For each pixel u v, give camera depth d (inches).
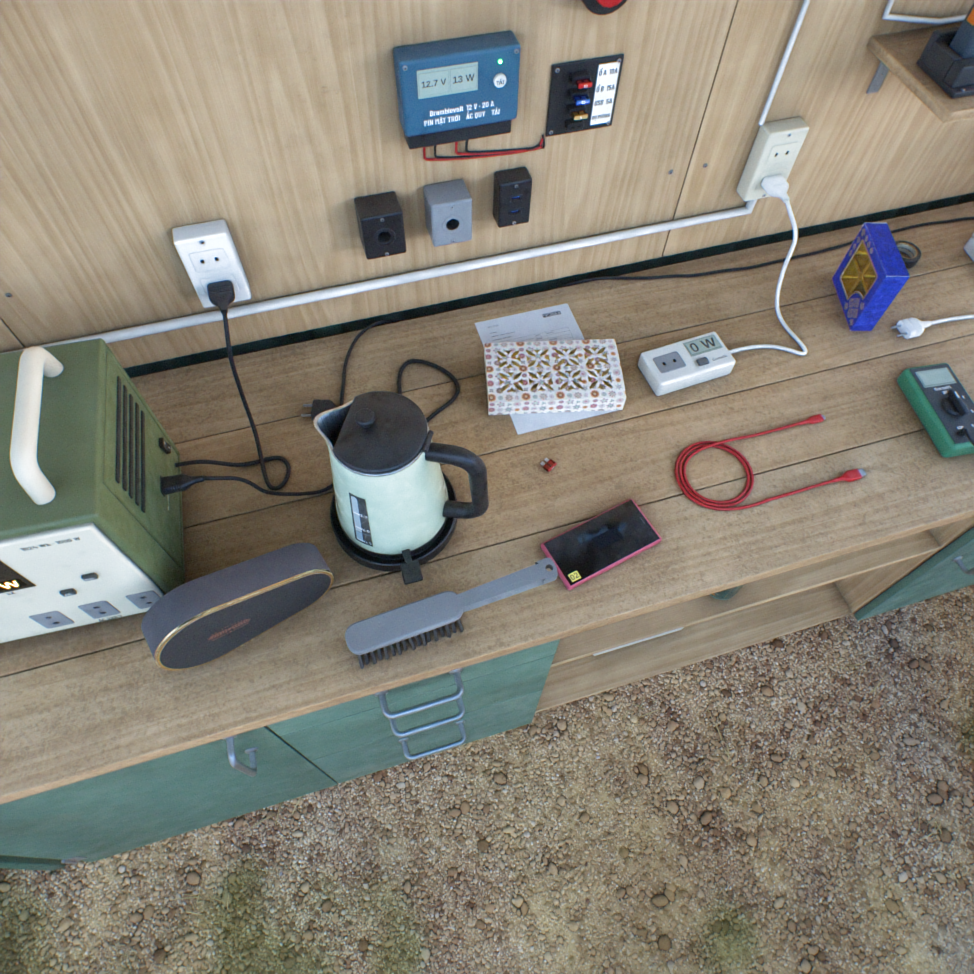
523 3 34.35
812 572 55.68
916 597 69.32
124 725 35.99
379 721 47.22
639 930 60.10
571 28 36.09
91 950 58.54
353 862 62.16
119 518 31.79
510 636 38.76
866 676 71.41
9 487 30.08
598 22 36.24
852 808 65.24
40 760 35.08
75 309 41.44
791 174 49.41
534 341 49.34
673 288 52.21
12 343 42.14
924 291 52.63
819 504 43.34
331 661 37.86
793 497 43.55
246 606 35.13
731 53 40.01
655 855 62.96
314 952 58.81
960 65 37.78
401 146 38.83
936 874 62.70
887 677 71.41
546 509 42.75
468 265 46.85
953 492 43.98
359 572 40.45
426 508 37.58
